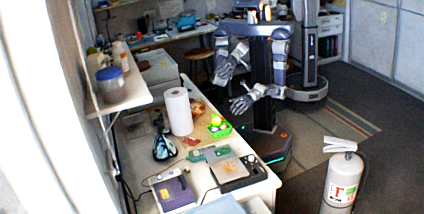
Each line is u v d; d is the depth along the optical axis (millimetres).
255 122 2432
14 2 451
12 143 526
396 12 3010
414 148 2295
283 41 1780
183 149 1469
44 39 515
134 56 1994
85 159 657
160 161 1402
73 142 626
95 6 3067
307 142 2638
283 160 2246
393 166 2161
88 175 676
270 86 1765
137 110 1847
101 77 863
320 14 3800
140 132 1650
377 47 3521
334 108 3089
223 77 1531
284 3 2733
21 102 529
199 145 1482
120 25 3281
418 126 2566
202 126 1634
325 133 2718
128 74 1123
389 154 2301
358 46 3873
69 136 616
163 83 1839
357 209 1865
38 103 557
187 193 1084
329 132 2723
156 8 3360
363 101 3148
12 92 487
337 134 2676
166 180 1159
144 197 1194
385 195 1913
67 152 629
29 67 518
